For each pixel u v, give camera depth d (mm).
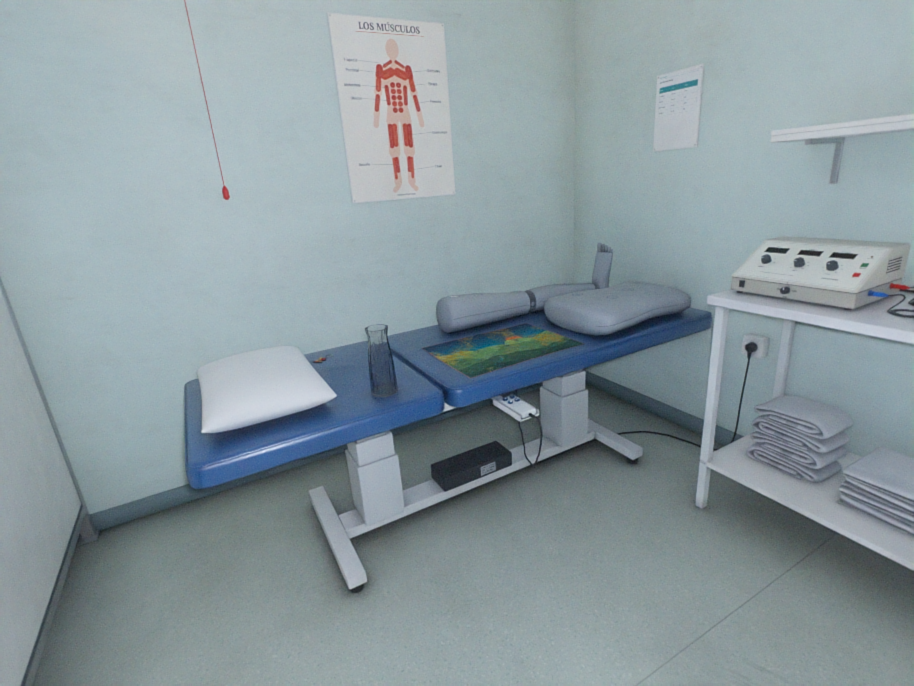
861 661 1184
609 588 1444
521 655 1262
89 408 1762
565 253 2689
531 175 2453
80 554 1752
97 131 1584
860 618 1293
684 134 1981
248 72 1749
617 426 2350
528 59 2286
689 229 2058
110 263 1687
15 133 1490
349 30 1873
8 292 1573
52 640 1409
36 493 1443
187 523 1877
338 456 2270
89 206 1621
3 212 1521
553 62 2356
